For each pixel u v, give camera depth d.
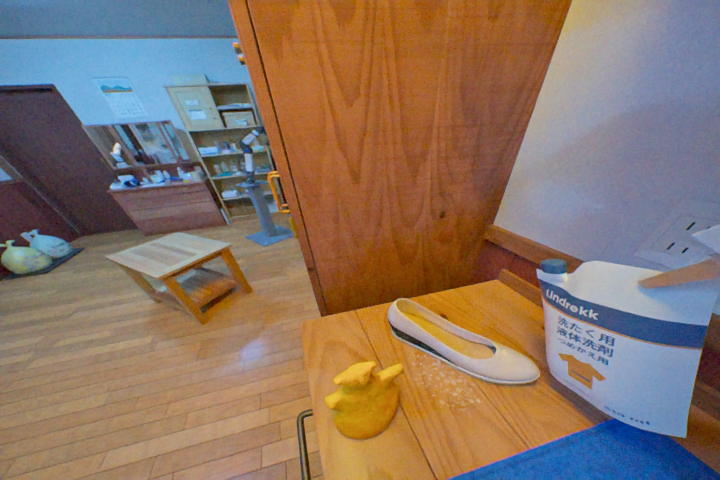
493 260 0.645
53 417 1.056
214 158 3.000
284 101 0.349
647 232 0.352
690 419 0.326
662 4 0.286
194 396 1.100
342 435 0.336
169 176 2.933
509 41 0.372
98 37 2.185
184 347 1.364
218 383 1.150
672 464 0.284
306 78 0.339
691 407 0.339
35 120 2.493
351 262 0.581
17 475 0.875
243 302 1.697
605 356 0.266
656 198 0.334
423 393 0.381
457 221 0.583
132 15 1.880
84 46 2.204
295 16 0.298
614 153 0.362
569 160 0.421
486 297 0.576
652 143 0.323
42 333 1.546
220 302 1.715
